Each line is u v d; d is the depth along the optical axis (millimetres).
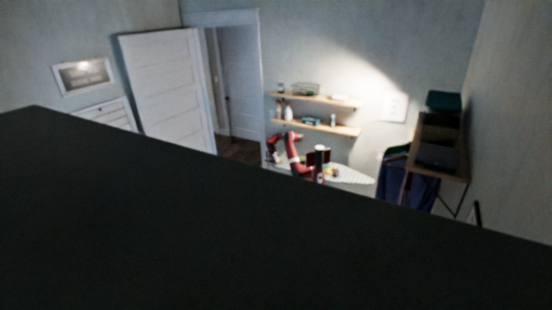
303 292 219
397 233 273
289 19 2750
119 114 3046
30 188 379
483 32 1728
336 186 3435
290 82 3094
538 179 599
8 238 285
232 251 263
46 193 365
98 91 2781
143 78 3063
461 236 262
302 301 212
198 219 307
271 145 3005
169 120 3524
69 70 2479
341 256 251
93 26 2581
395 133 2726
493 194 884
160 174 400
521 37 932
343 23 2496
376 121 2775
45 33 2246
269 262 249
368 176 3124
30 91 2250
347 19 2461
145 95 3140
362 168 3118
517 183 711
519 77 875
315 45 2739
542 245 244
